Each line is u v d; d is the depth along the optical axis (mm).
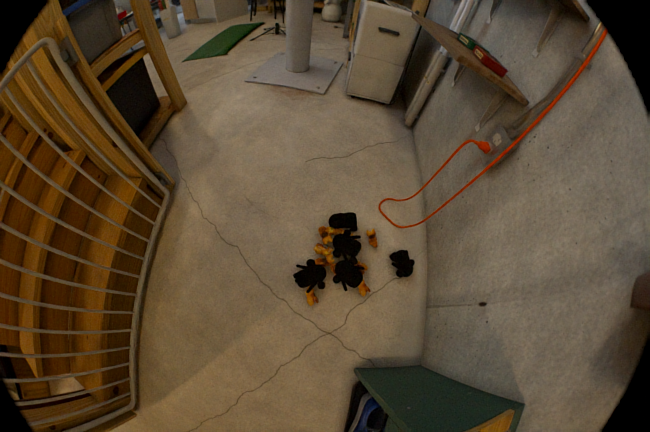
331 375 549
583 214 137
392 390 371
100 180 486
